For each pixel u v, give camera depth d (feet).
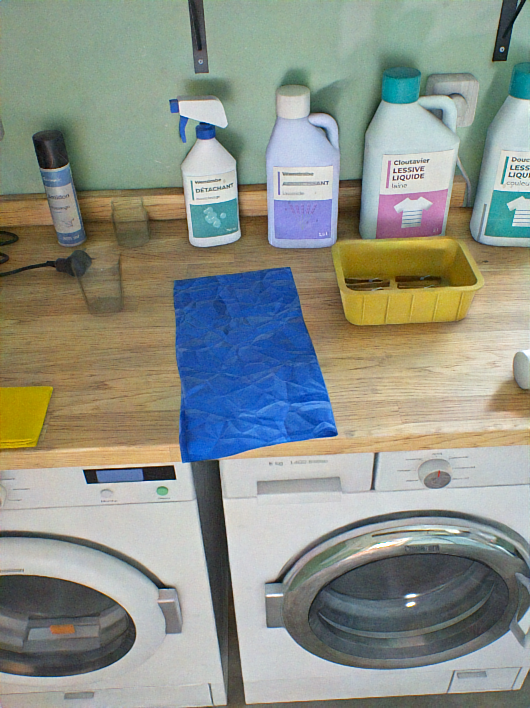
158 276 3.764
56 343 3.325
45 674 4.108
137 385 3.073
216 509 4.578
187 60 3.789
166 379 3.099
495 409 2.894
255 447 2.750
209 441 2.783
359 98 3.961
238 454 2.834
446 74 3.865
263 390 3.016
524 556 3.547
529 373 2.892
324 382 3.051
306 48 3.766
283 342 3.275
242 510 3.342
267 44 3.744
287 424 2.847
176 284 3.684
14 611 4.353
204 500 3.726
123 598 3.541
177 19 3.649
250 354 3.211
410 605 4.323
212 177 3.720
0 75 3.794
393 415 2.883
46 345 3.315
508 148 3.541
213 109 3.540
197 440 2.786
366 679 4.589
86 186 4.248
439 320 3.351
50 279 3.769
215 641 4.163
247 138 4.083
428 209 3.778
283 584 3.673
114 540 3.458
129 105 3.936
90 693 4.532
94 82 3.841
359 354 3.199
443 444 2.845
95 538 3.441
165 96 3.912
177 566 3.630
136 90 3.883
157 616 3.714
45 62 3.758
